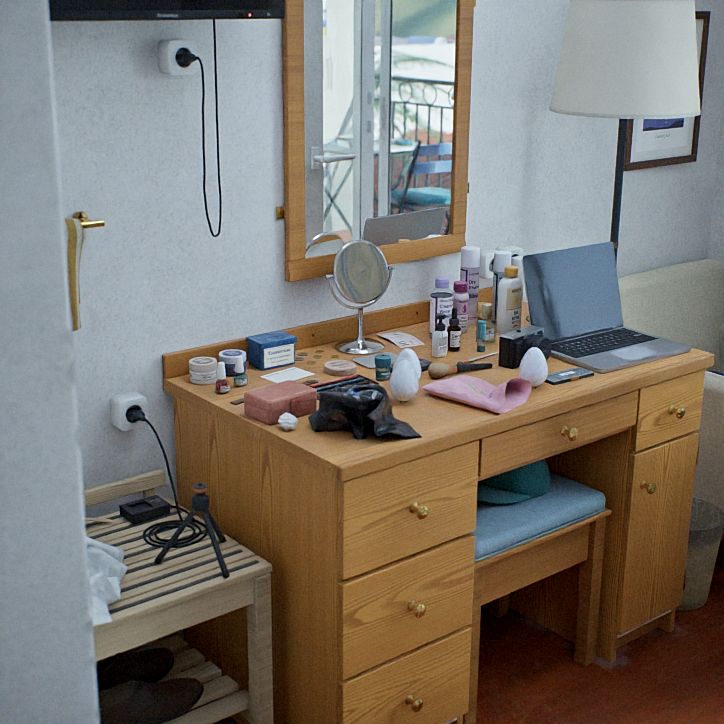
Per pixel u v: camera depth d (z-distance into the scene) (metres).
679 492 2.829
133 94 2.353
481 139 2.994
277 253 2.674
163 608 2.130
